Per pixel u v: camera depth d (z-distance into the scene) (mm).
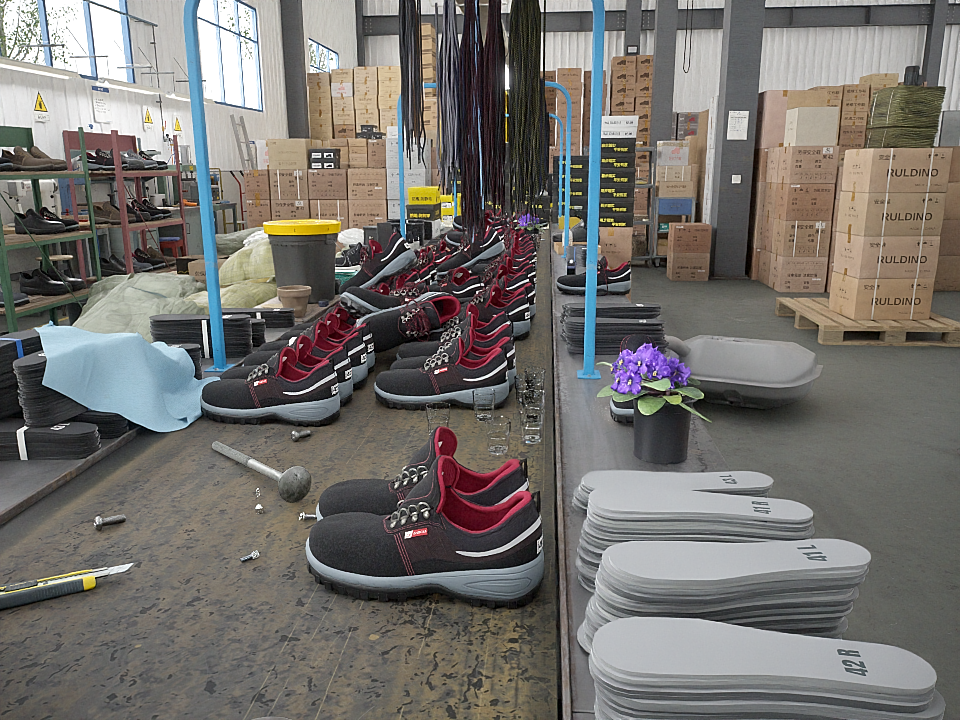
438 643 834
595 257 1822
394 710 731
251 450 1407
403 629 859
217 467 1328
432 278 3095
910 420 3882
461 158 1784
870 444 3551
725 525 927
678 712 620
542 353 2129
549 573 976
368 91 15011
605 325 2103
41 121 7572
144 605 909
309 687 764
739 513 924
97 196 8535
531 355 2107
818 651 648
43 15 7668
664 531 929
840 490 3050
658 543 809
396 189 7987
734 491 1107
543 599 918
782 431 3730
